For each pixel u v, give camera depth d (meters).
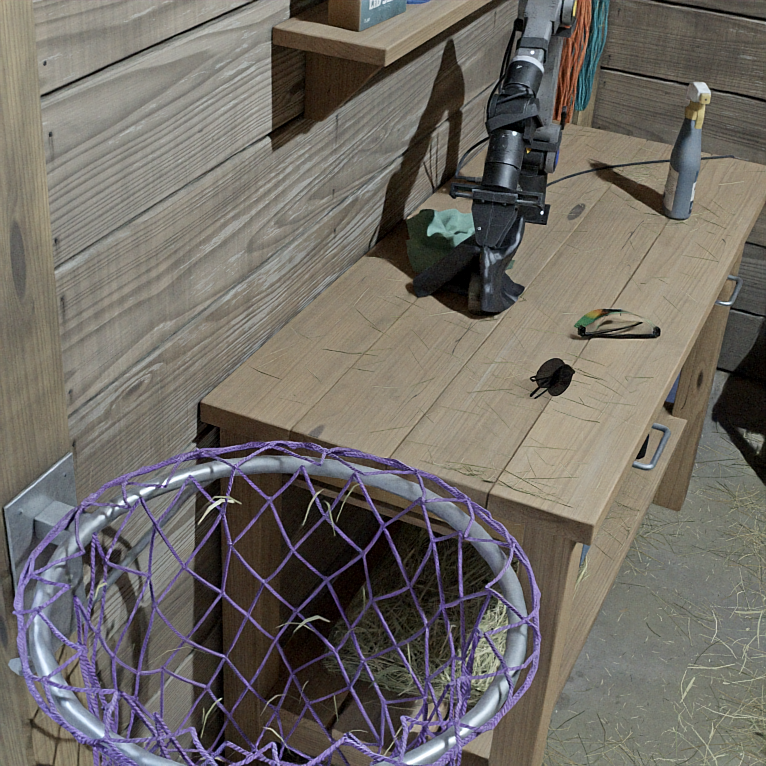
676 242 2.309
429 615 2.212
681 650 2.634
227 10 1.558
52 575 1.339
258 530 1.898
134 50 1.399
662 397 1.864
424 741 1.588
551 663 1.777
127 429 1.613
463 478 1.649
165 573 1.824
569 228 2.332
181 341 1.682
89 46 1.322
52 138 1.306
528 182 2.303
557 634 1.749
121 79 1.391
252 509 1.882
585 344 1.971
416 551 2.354
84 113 1.345
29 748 1.565
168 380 1.678
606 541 2.518
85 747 1.695
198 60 1.527
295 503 2.221
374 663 2.133
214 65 1.565
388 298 2.057
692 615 2.729
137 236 1.512
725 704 2.508
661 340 1.993
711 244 2.311
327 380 1.833
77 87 1.327
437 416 1.770
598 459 1.703
